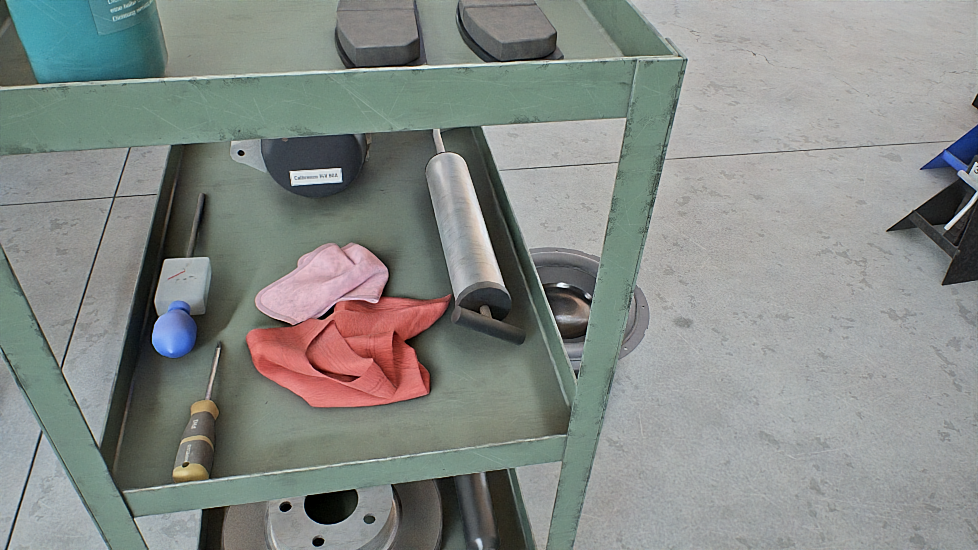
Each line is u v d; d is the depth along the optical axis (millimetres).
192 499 601
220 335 759
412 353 732
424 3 556
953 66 2492
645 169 464
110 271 1531
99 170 1807
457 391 717
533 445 640
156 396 696
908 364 1426
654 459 1237
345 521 912
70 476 552
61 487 1148
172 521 1114
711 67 2392
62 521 1105
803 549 1123
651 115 439
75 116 378
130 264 1551
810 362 1420
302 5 544
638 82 423
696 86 2284
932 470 1241
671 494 1187
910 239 1734
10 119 372
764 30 2647
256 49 485
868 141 2075
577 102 428
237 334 761
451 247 811
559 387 726
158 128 390
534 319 796
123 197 1727
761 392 1358
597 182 1857
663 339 1450
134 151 1877
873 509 1180
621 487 1193
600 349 569
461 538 971
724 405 1331
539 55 476
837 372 1403
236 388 707
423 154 1035
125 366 694
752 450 1259
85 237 1611
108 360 1349
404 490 994
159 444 656
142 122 387
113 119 383
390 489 949
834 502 1187
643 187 474
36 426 1232
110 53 398
